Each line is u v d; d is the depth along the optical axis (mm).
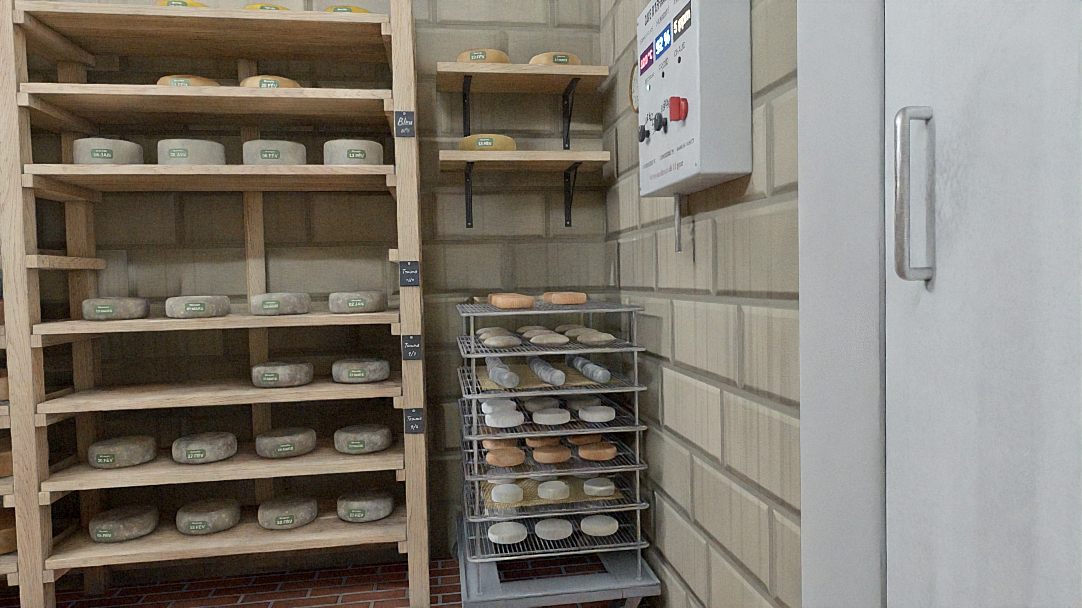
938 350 1075
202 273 2352
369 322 2053
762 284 1322
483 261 2498
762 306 1325
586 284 2560
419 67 2437
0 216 1887
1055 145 863
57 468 2147
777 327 1269
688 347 1726
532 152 2260
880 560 1232
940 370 1072
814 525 1209
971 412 1012
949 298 1049
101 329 1941
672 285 1831
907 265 1075
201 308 2069
